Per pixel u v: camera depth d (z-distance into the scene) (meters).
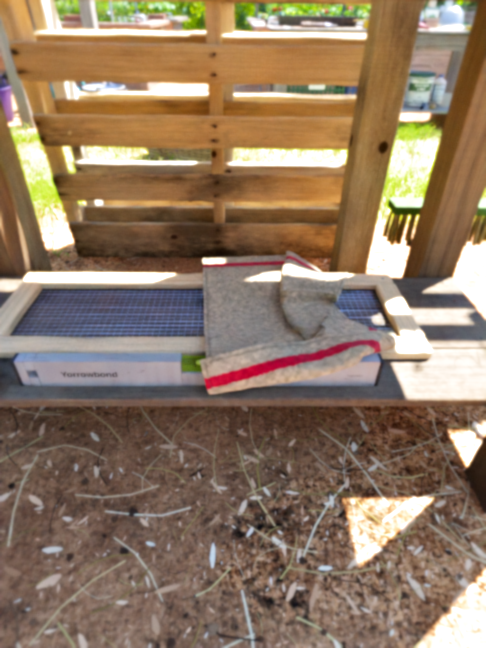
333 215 1.500
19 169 1.102
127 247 1.463
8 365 0.750
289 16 2.800
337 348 0.683
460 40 2.724
